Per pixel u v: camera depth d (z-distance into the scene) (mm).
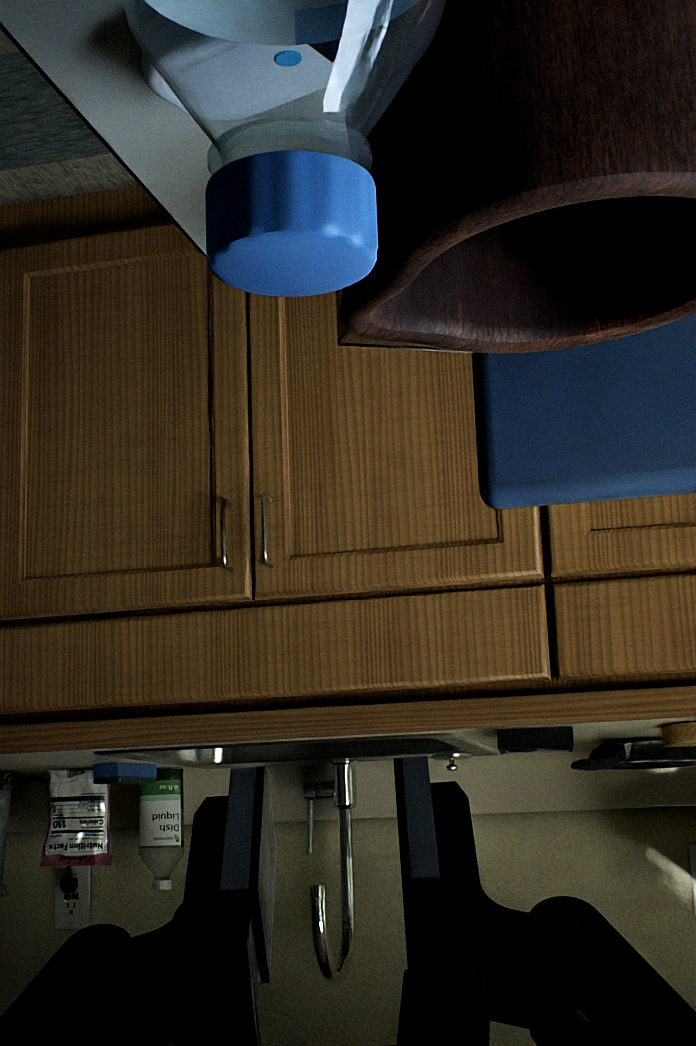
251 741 2033
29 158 2247
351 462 2070
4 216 2402
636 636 1909
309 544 2061
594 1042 236
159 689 2067
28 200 2390
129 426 2173
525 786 2477
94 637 2110
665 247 411
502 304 418
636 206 421
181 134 654
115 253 2233
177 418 2155
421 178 346
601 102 328
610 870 2431
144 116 637
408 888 248
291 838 2583
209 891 254
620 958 226
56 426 2205
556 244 426
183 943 236
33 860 2700
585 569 1946
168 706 2079
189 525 2114
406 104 353
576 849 2453
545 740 1935
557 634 1937
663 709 1867
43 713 2127
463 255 416
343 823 2452
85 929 241
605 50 330
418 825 260
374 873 2532
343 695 2016
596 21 331
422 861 251
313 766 2579
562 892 2444
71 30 569
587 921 234
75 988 229
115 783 2419
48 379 2225
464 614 1976
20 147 2212
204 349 2167
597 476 1000
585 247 424
